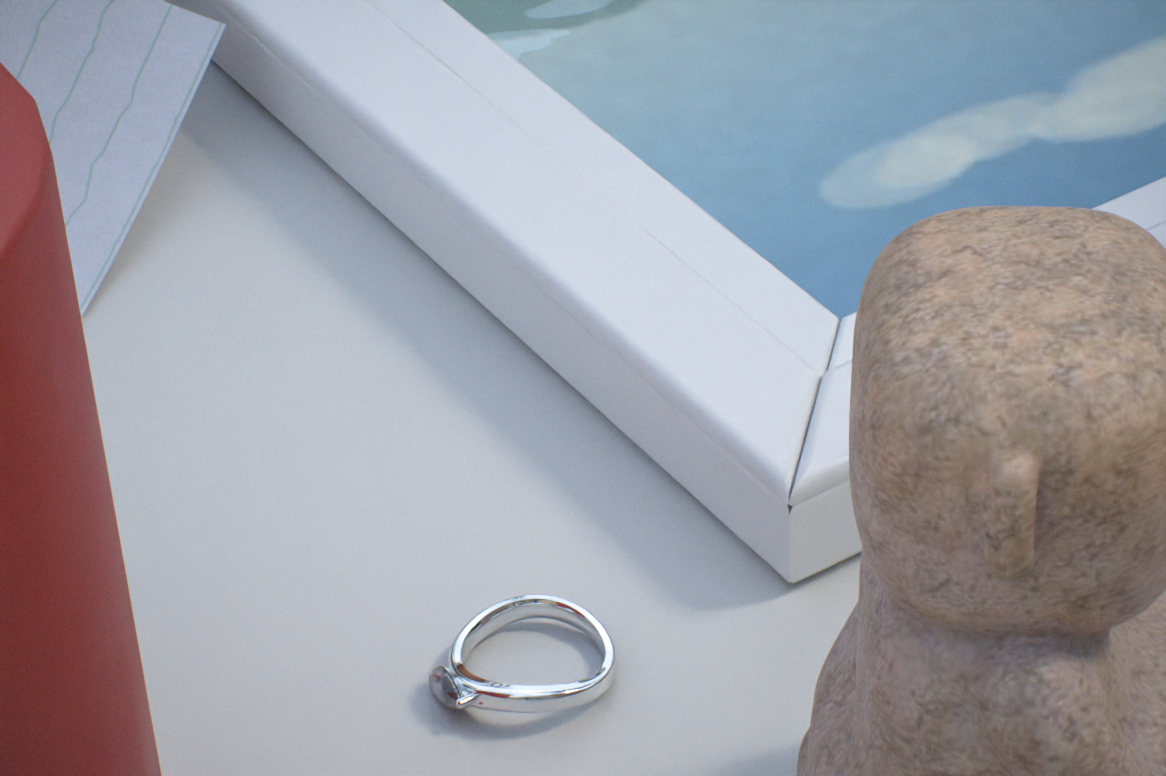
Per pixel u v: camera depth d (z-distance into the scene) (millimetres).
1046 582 330
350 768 400
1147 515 327
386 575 427
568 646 415
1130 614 337
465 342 465
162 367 464
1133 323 329
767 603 419
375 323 469
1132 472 323
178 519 438
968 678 339
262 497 440
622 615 419
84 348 324
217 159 504
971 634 339
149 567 430
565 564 427
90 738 331
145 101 495
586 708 406
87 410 324
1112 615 335
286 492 441
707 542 429
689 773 396
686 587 422
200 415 455
